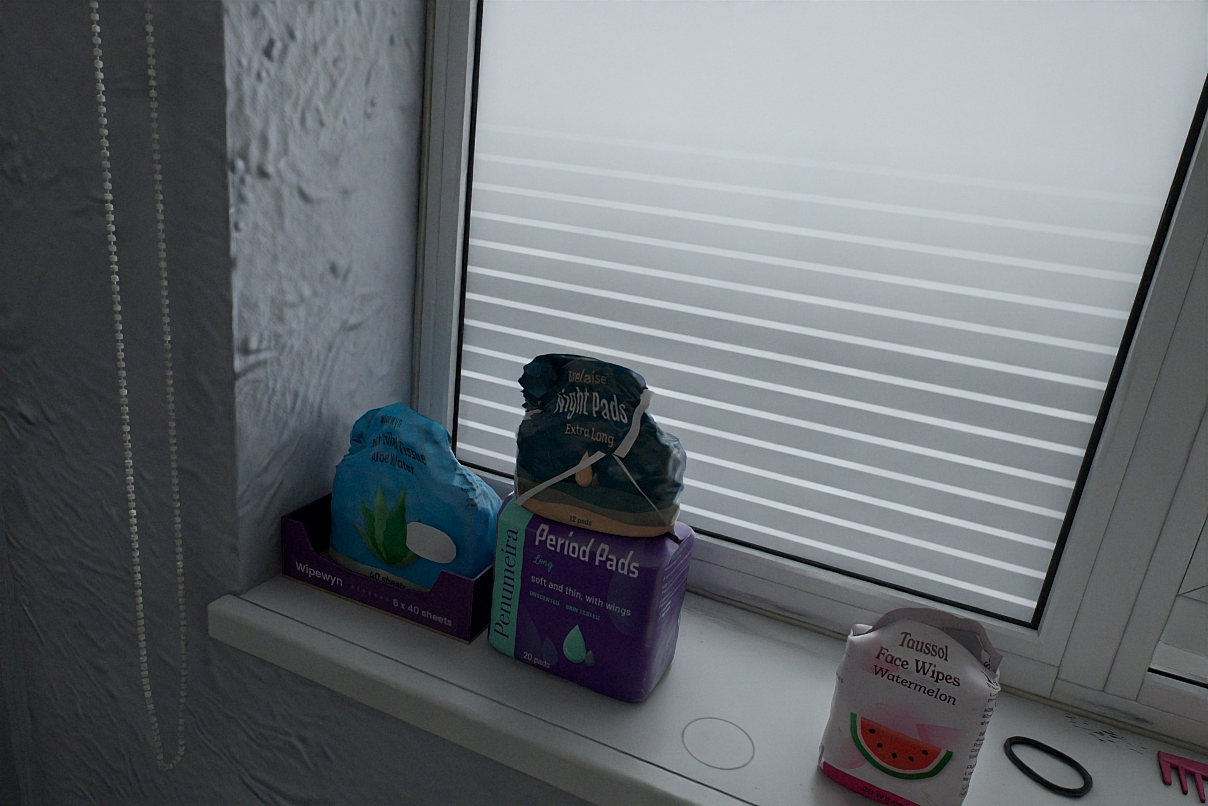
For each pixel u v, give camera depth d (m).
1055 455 0.546
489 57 0.641
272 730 0.604
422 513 0.573
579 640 0.515
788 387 0.608
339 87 0.561
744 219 0.591
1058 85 0.495
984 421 0.558
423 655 0.540
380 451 0.599
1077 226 0.508
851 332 0.580
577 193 0.639
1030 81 0.500
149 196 0.523
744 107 0.572
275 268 0.544
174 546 0.600
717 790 0.454
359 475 0.602
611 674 0.510
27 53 0.535
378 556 0.603
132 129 0.513
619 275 0.641
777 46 0.554
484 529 0.574
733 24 0.562
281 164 0.528
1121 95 0.483
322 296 0.593
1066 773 0.500
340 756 0.580
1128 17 0.473
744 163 0.581
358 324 0.636
